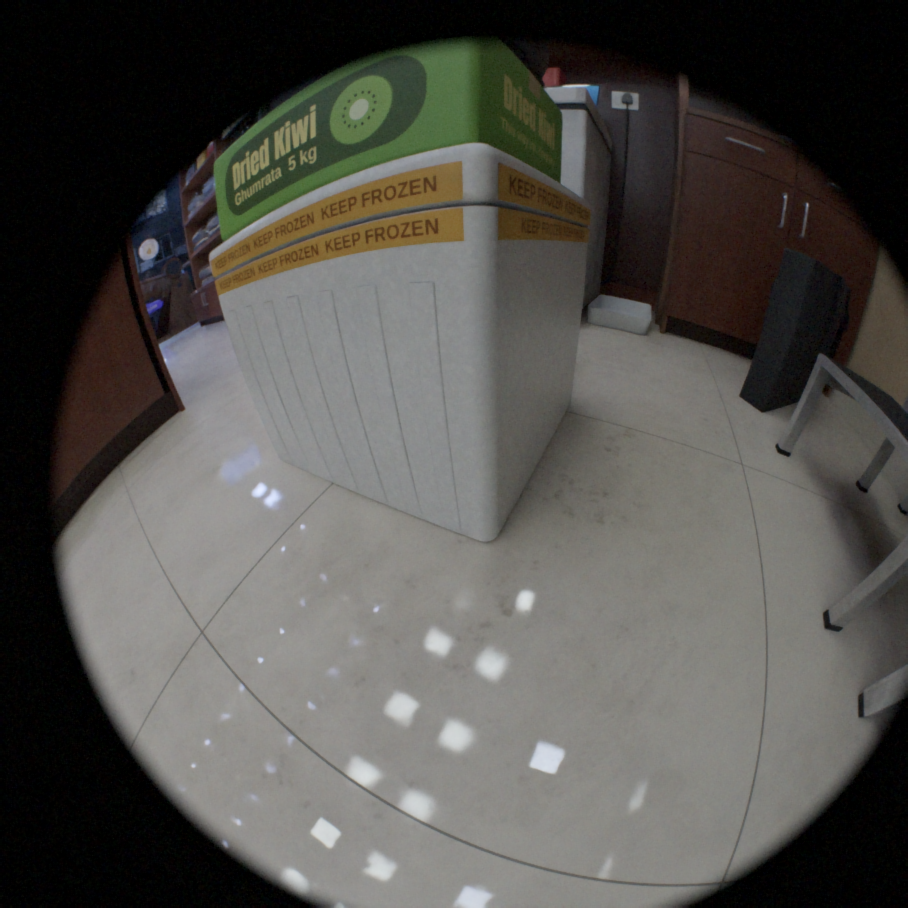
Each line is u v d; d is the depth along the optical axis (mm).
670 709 225
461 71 82
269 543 354
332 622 288
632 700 236
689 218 689
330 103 101
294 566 333
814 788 118
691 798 159
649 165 843
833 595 279
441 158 121
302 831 132
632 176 916
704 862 107
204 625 258
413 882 116
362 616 296
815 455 514
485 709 237
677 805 158
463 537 372
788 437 478
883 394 281
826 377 367
